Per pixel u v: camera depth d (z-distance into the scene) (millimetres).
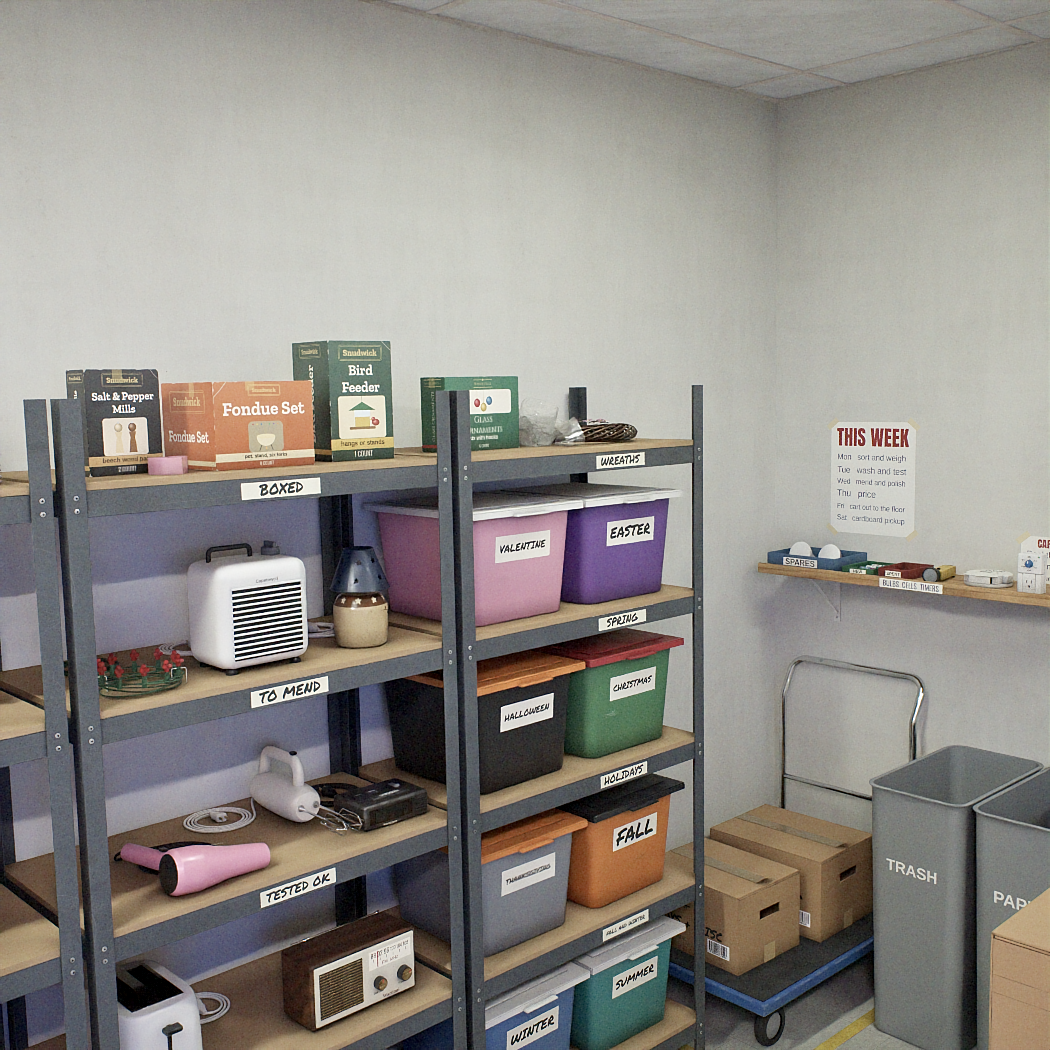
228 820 2624
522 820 2927
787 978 3318
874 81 3722
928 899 3259
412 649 2504
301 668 2340
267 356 2748
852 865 3621
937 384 3665
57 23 2377
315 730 2912
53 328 2414
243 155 2671
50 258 2400
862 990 3653
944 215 3598
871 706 3939
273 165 2724
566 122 3335
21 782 2436
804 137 3921
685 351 3754
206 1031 2505
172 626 2636
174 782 2667
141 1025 2205
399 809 2580
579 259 3408
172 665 2251
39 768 2459
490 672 2792
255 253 2709
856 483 3899
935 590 3462
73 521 1992
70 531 1990
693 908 3439
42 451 1949
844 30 3190
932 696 3776
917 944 3299
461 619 2590
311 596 2876
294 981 2510
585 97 3378
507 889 2807
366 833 2530
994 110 3460
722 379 3890
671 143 3639
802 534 4070
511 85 3189
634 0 2903
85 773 2037
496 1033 2810
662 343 3677
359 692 2993
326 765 2941
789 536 4109
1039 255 3406
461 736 2629
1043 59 3348
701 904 3239
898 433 3773
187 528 2644
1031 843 3029
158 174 2540
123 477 2121
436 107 3025
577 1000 3091
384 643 2554
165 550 2612
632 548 3021
